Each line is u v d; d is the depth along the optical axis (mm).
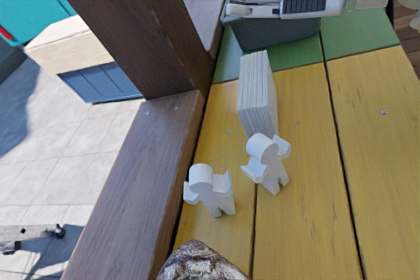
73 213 1922
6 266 1853
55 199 2112
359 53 483
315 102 447
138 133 510
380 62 446
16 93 4251
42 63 2415
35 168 2541
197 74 542
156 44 454
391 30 482
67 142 2612
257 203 374
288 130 433
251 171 325
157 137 479
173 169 412
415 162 325
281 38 580
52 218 1982
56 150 2599
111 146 2265
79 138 2569
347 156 364
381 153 348
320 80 475
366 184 331
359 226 305
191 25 538
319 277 290
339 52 501
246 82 394
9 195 2416
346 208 323
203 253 271
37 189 2303
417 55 1584
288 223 339
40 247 1839
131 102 2602
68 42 2081
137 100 2579
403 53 438
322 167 369
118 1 400
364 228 302
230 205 367
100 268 351
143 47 463
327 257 298
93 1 406
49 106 3382
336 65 482
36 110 3471
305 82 487
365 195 323
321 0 325
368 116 390
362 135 375
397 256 275
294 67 530
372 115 389
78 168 2257
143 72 514
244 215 370
